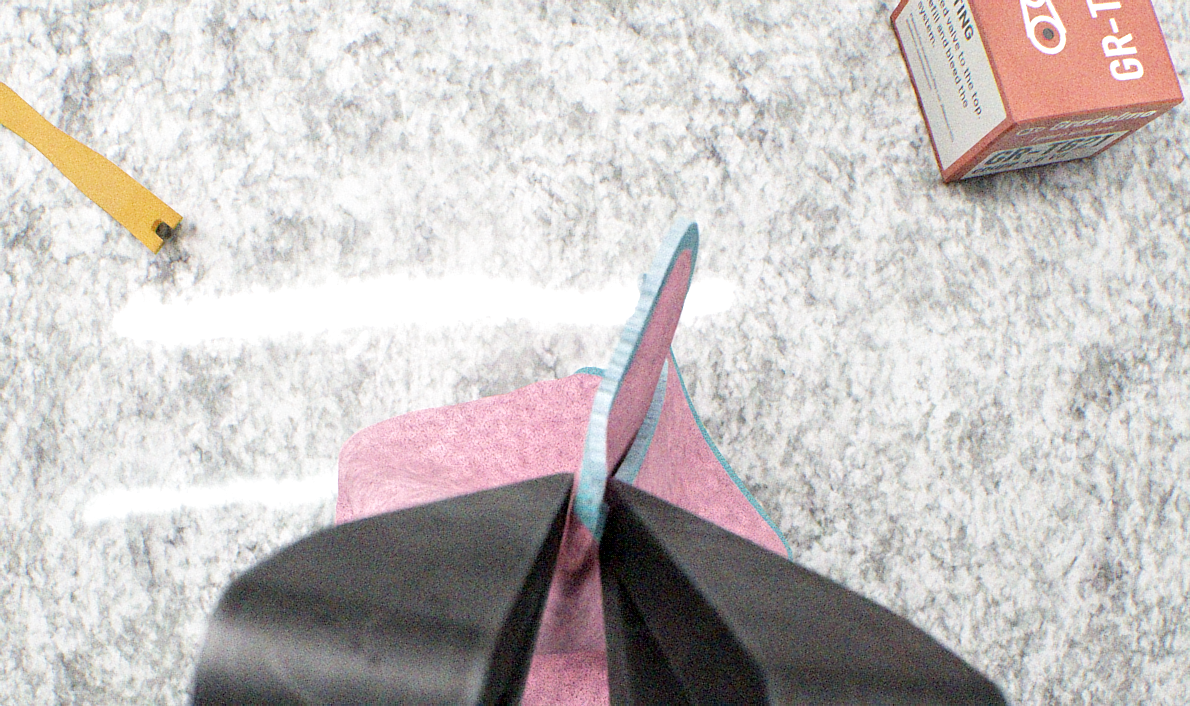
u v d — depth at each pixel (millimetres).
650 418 180
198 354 368
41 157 355
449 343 367
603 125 353
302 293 364
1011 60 282
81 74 349
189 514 378
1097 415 369
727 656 67
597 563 134
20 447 374
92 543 380
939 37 312
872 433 371
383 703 55
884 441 372
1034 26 279
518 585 69
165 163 356
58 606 385
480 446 361
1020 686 387
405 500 281
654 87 350
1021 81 283
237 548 380
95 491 377
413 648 56
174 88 351
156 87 350
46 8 344
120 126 353
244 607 56
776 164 355
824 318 364
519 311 365
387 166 356
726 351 367
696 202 358
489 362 368
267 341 367
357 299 365
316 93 351
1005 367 366
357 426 373
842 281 362
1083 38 279
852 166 354
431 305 365
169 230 360
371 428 354
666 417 338
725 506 366
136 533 380
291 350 368
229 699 55
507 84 351
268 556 64
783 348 366
